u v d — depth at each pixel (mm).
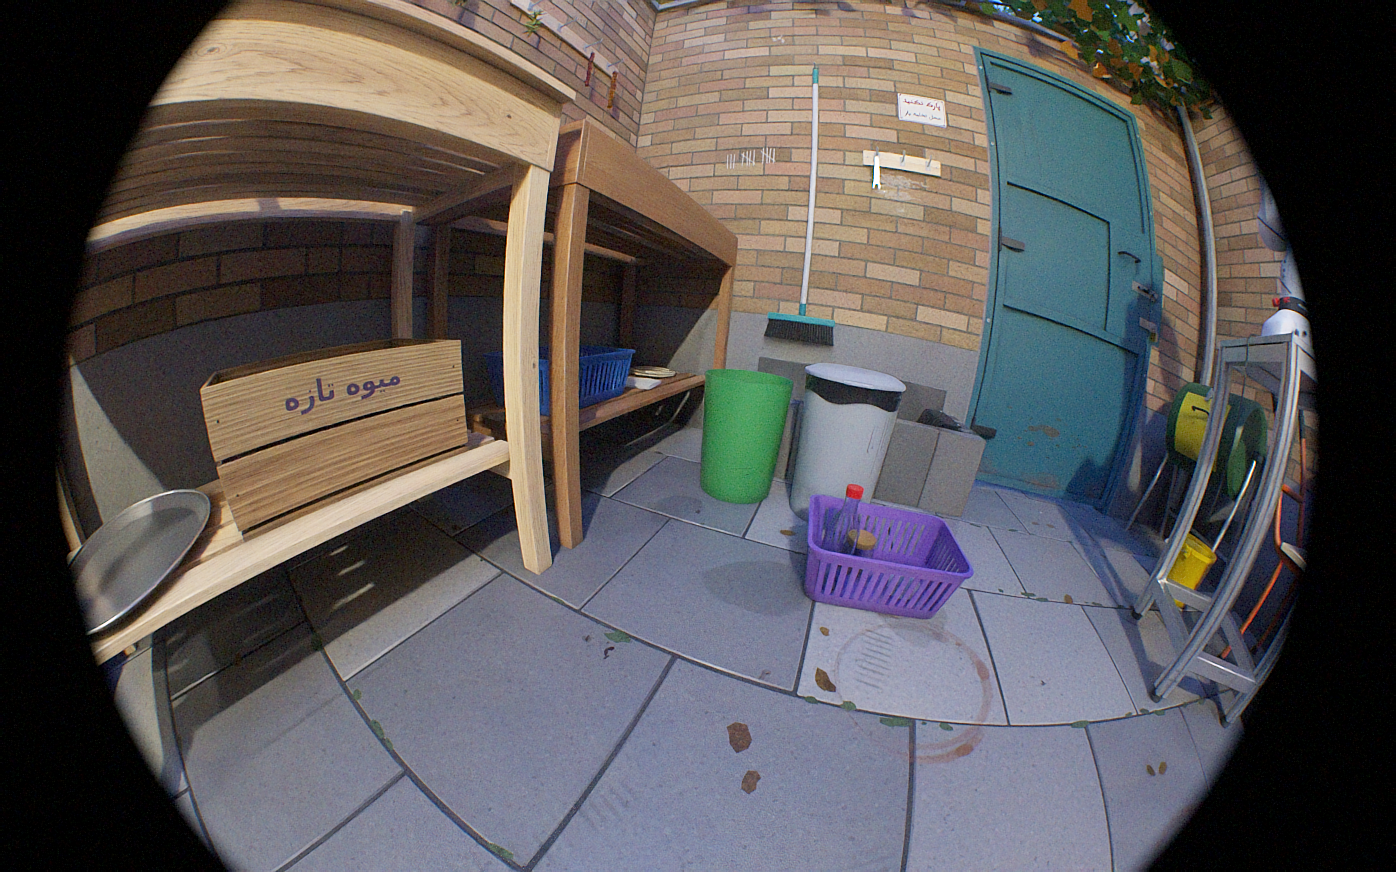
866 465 859
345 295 586
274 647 292
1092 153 600
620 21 985
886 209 1147
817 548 611
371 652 388
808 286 1371
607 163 582
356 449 382
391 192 485
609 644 533
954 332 1174
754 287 1460
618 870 200
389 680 357
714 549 825
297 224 407
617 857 216
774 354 1503
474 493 942
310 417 309
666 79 1287
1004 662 445
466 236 864
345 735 241
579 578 682
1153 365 720
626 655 516
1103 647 377
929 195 1054
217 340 303
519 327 519
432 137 329
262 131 123
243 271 321
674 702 440
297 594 421
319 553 547
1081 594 560
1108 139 507
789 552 828
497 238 971
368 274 629
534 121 399
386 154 332
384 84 184
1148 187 458
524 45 701
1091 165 631
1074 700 300
